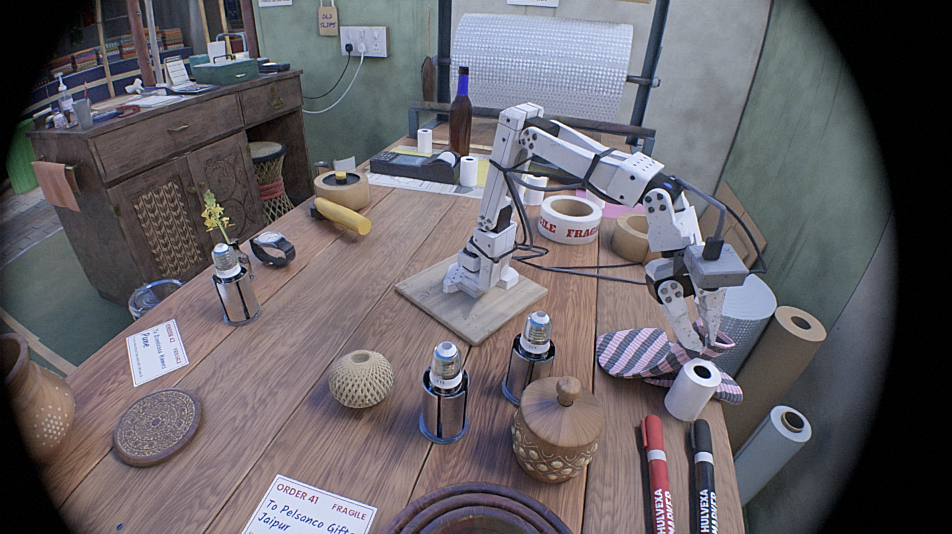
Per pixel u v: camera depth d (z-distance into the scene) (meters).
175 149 1.507
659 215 0.334
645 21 1.613
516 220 0.776
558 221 0.688
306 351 0.477
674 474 0.353
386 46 2.001
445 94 1.356
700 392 0.376
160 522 0.301
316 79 2.275
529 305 0.552
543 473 0.334
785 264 1.156
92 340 1.540
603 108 1.074
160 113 1.390
